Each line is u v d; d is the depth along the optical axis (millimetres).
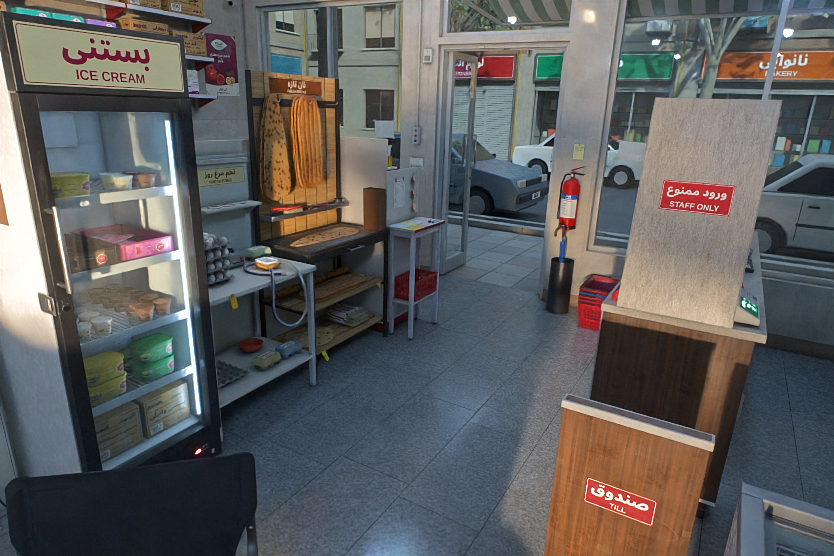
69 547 1298
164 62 2039
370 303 4256
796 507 1248
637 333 2335
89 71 1816
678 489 1496
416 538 2242
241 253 3109
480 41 4817
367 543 2207
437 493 2509
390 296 4150
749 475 2716
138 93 1975
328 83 3766
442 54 5071
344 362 3758
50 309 1903
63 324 1892
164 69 2044
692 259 2171
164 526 1350
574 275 4920
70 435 2074
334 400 3269
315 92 3670
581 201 4720
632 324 2336
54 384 2032
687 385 2283
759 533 1165
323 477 2589
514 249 7028
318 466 2666
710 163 2113
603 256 4743
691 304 2187
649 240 2245
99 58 1836
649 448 1509
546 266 5035
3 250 1966
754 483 2658
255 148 3307
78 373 1970
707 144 2113
